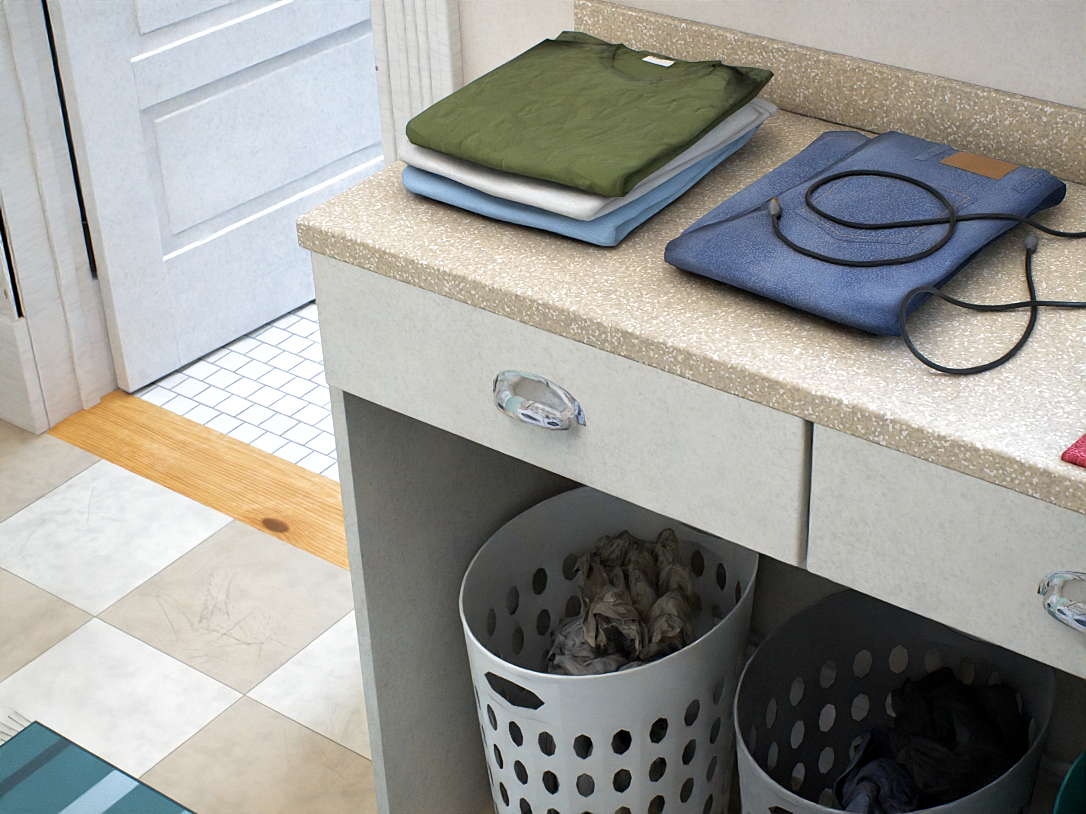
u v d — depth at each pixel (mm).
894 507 1492
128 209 3084
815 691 2083
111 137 3008
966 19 1786
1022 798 1866
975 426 1434
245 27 3135
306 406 3185
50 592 2779
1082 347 1525
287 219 3358
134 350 3197
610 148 1699
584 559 2149
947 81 1813
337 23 3285
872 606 2062
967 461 1427
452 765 2279
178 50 3048
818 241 1624
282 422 3146
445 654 2190
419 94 2246
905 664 2215
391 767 2168
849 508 1522
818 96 1904
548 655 2178
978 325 1561
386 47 2244
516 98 1810
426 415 1792
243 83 3189
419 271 1704
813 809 1775
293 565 2812
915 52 1835
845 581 1561
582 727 1986
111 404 3205
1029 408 1452
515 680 1970
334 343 1827
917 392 1478
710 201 1772
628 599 2129
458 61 2198
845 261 1582
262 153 3269
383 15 2222
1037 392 1471
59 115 2968
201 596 2757
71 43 2890
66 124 2992
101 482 3017
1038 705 1966
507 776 2083
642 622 2053
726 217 1689
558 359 1648
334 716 2526
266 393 3225
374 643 2064
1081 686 2013
